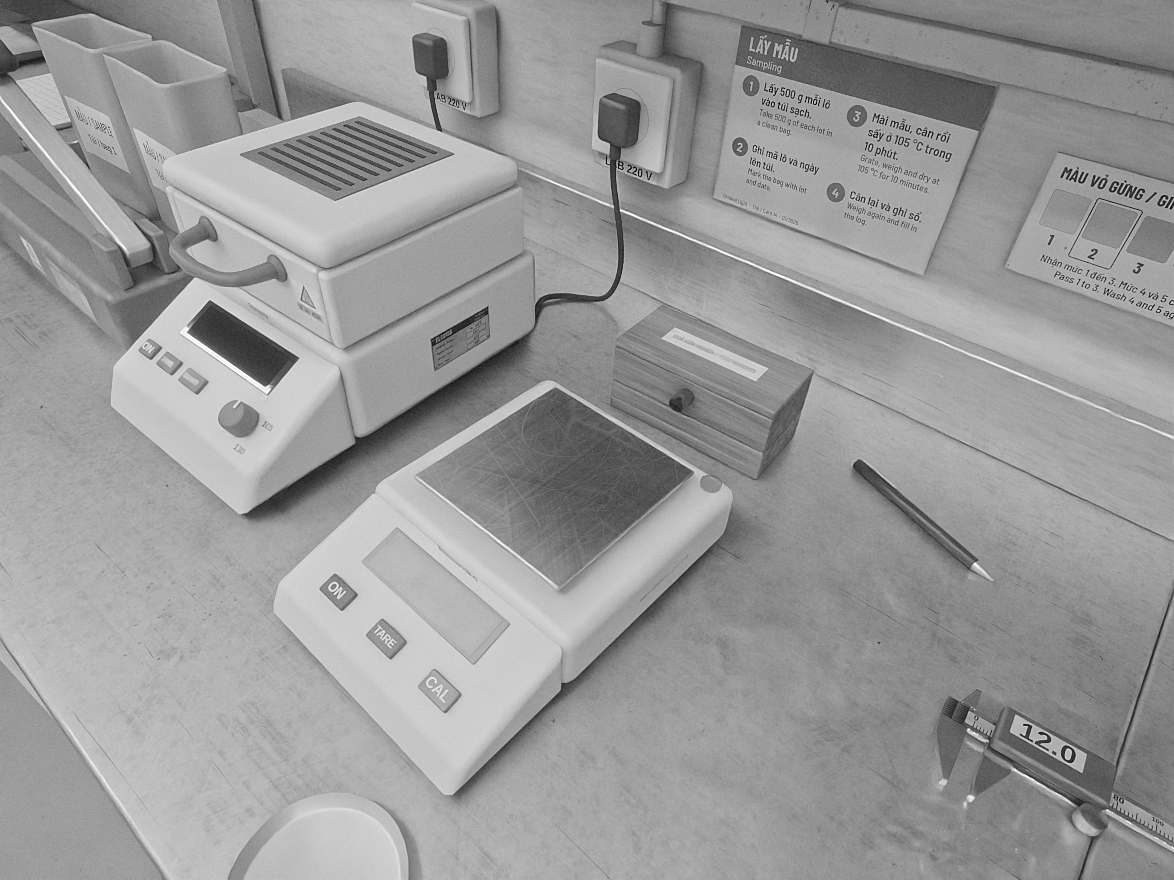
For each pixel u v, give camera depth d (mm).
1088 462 601
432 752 421
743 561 558
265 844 401
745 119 667
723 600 531
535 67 799
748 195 702
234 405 556
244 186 558
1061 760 437
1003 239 581
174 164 586
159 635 493
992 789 440
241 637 494
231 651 486
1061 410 595
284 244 529
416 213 555
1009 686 490
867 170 618
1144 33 469
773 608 528
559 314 793
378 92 993
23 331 732
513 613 456
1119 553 579
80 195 659
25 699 1396
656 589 501
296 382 574
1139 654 512
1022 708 479
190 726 448
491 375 711
